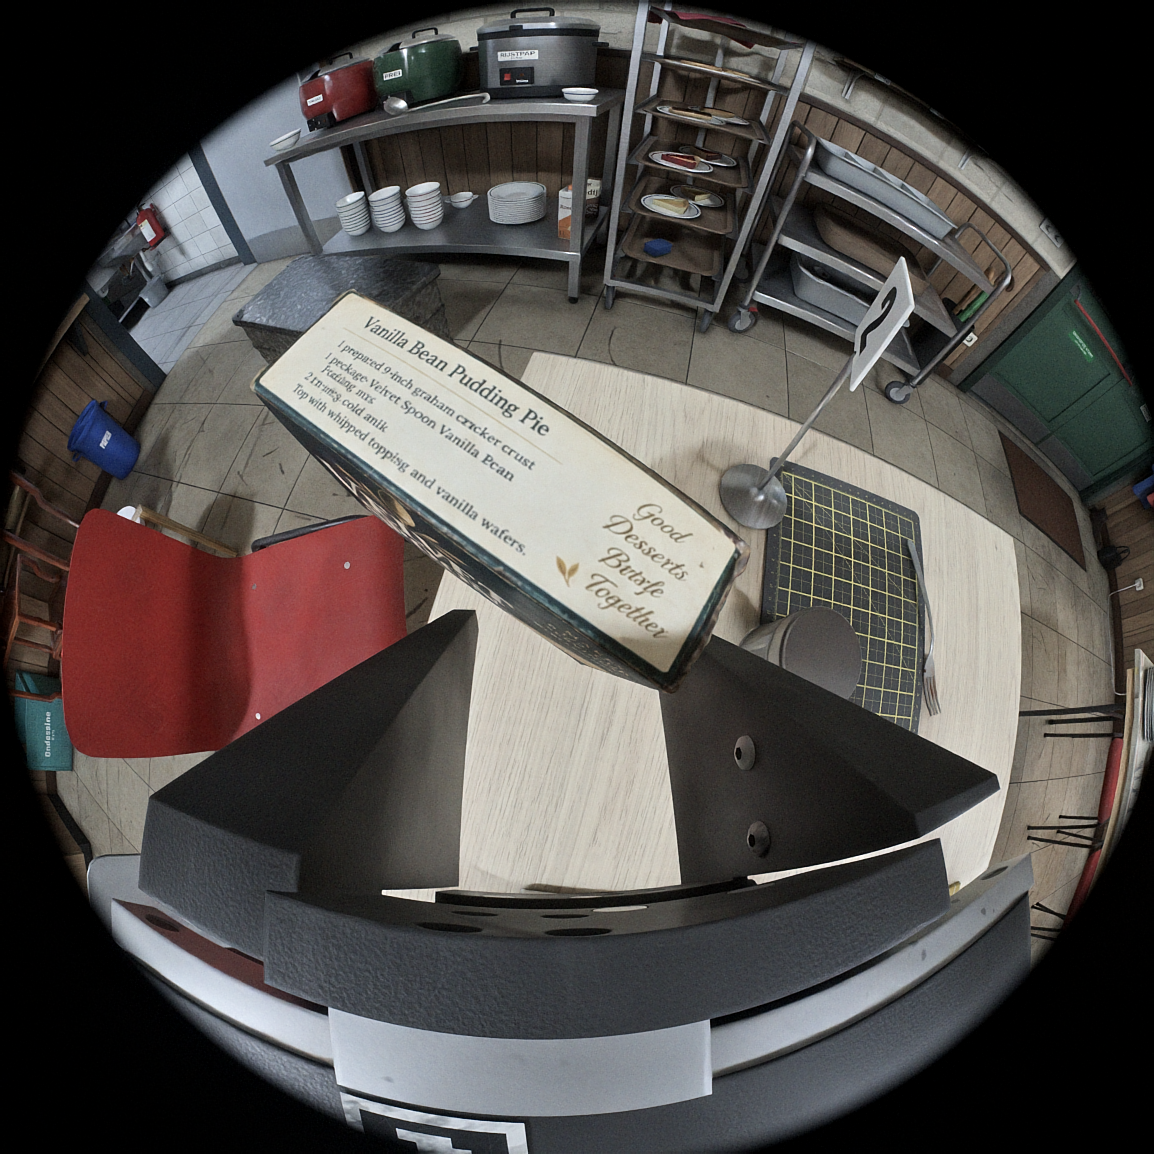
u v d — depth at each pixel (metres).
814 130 0.686
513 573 0.068
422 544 0.094
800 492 0.387
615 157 1.051
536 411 0.073
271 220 1.222
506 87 0.553
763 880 0.291
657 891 0.059
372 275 0.978
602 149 1.050
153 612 0.420
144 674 0.379
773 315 1.485
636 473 0.076
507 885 0.282
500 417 0.072
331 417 0.065
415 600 1.078
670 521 0.076
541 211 1.173
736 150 0.914
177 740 0.407
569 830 0.299
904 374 1.475
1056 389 1.099
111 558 0.336
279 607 0.610
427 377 0.070
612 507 0.074
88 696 0.256
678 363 1.346
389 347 0.069
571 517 0.072
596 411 0.398
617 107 0.796
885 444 1.340
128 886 0.214
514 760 0.312
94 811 0.695
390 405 0.068
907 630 0.357
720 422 0.405
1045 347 0.951
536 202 1.103
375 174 1.158
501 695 0.324
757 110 0.695
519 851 0.292
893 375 1.474
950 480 1.338
